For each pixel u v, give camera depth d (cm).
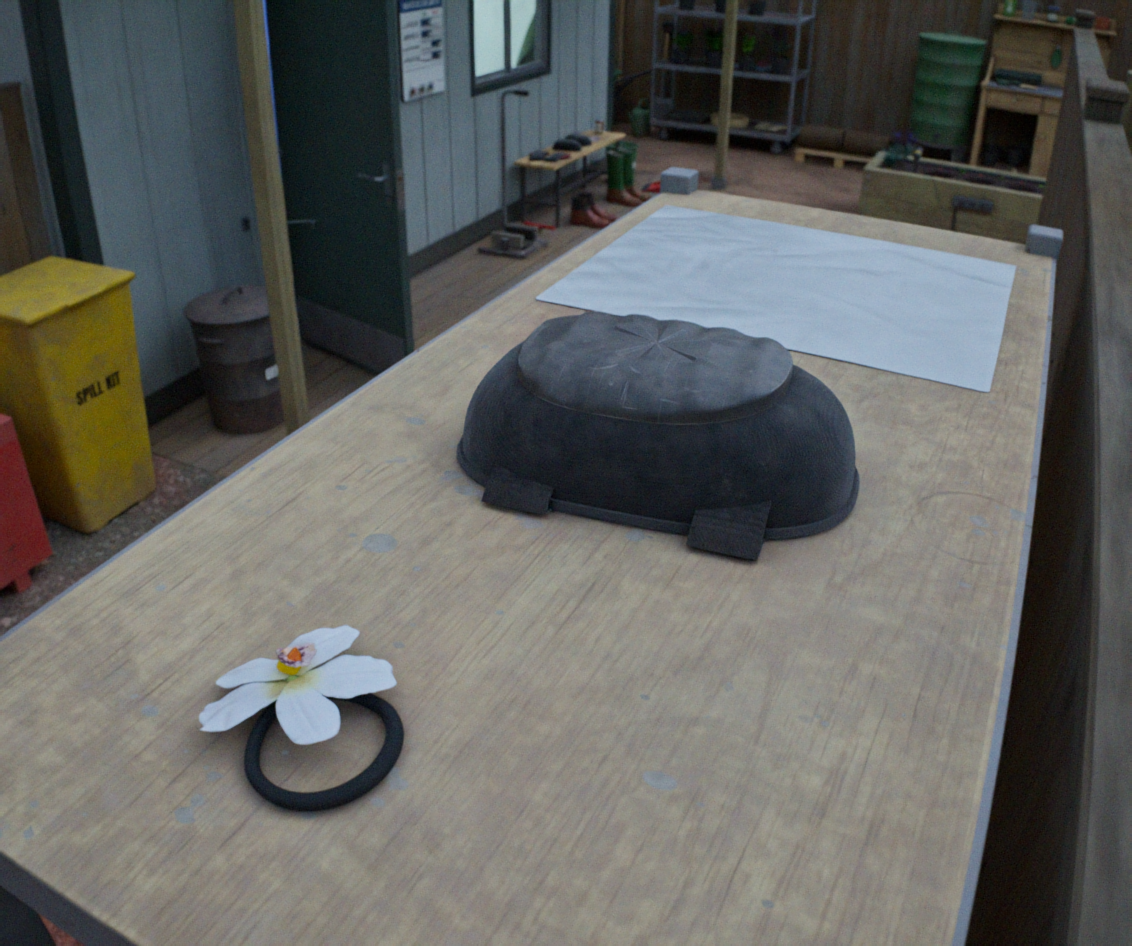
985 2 783.3
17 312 301.1
